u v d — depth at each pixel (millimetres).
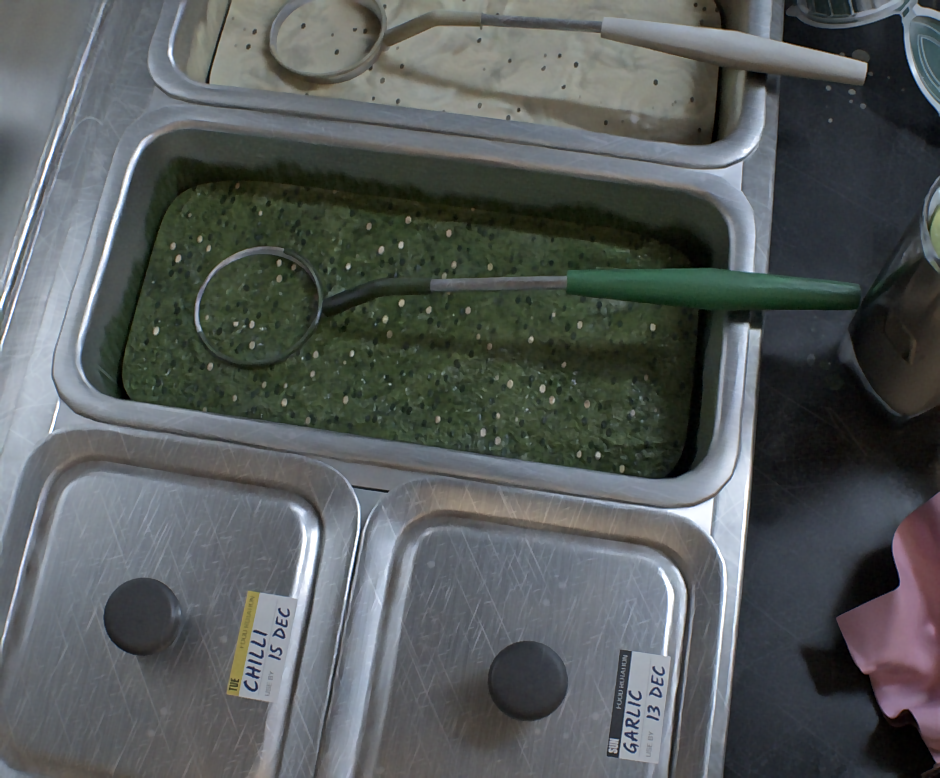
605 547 568
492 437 629
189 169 677
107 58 641
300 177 674
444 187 663
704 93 709
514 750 532
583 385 639
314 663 546
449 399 637
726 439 583
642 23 651
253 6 733
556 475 578
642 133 699
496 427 631
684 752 531
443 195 669
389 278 622
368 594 557
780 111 693
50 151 597
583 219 668
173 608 528
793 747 569
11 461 584
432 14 680
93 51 628
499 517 570
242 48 722
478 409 635
